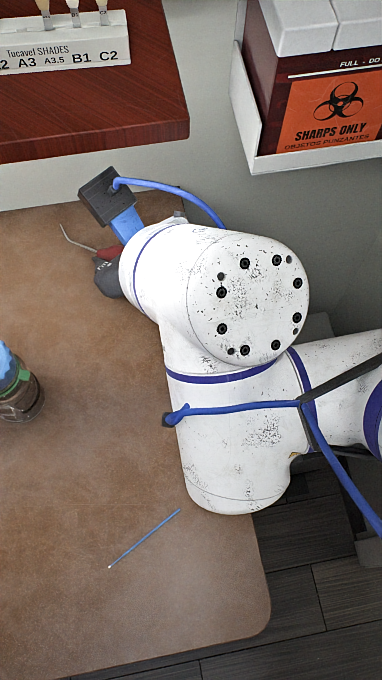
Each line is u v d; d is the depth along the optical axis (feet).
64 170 2.488
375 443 1.487
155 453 2.244
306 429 1.602
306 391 1.642
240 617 2.033
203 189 2.793
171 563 2.095
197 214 2.975
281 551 4.844
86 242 2.596
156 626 2.016
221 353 1.419
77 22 1.178
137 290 1.731
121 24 1.196
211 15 1.935
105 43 1.191
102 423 2.285
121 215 1.902
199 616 2.031
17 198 2.597
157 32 1.287
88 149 1.222
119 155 2.467
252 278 1.393
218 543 2.124
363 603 4.706
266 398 1.627
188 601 2.048
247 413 1.608
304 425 1.609
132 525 2.142
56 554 2.098
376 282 3.672
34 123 1.182
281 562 4.811
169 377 1.674
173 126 1.207
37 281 2.517
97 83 1.227
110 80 1.230
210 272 1.361
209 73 2.156
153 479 2.207
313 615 4.664
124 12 1.209
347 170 2.871
